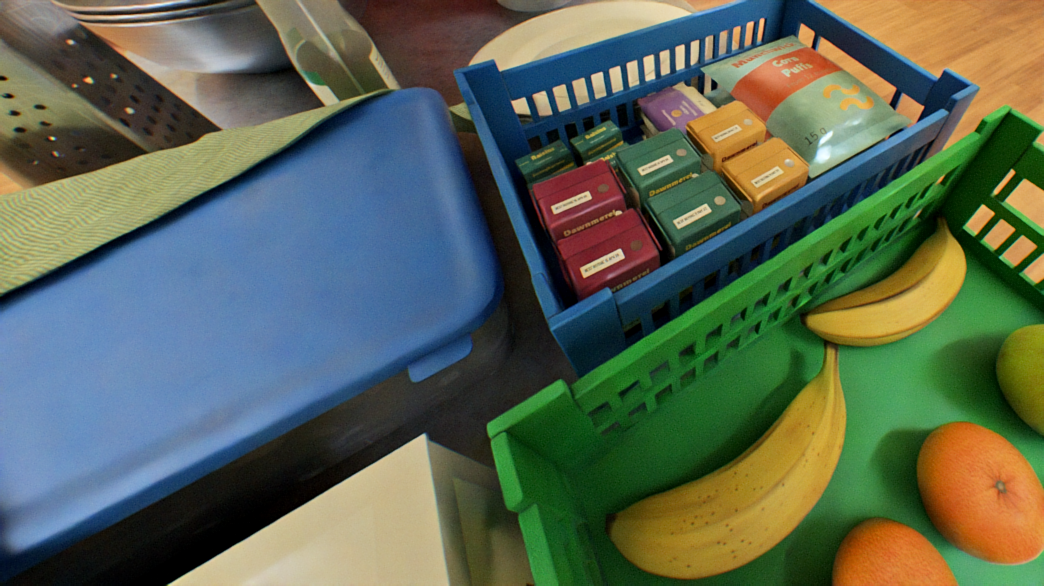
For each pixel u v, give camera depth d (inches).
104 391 7.83
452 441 10.72
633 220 9.66
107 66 13.27
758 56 16.06
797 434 9.72
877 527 8.60
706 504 8.91
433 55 22.06
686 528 8.57
